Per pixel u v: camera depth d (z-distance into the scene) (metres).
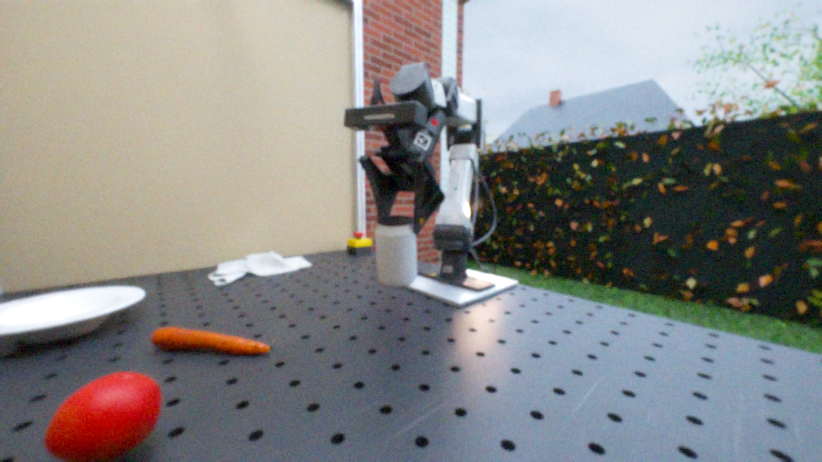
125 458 0.235
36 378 0.338
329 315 0.521
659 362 0.373
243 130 0.916
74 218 0.699
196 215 0.855
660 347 0.418
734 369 0.358
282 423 0.271
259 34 0.923
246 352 0.386
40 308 0.471
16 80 0.628
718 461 0.233
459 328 0.470
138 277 0.769
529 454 0.239
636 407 0.293
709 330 0.464
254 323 0.488
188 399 0.303
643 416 0.281
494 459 0.234
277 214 1.004
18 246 0.648
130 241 0.767
